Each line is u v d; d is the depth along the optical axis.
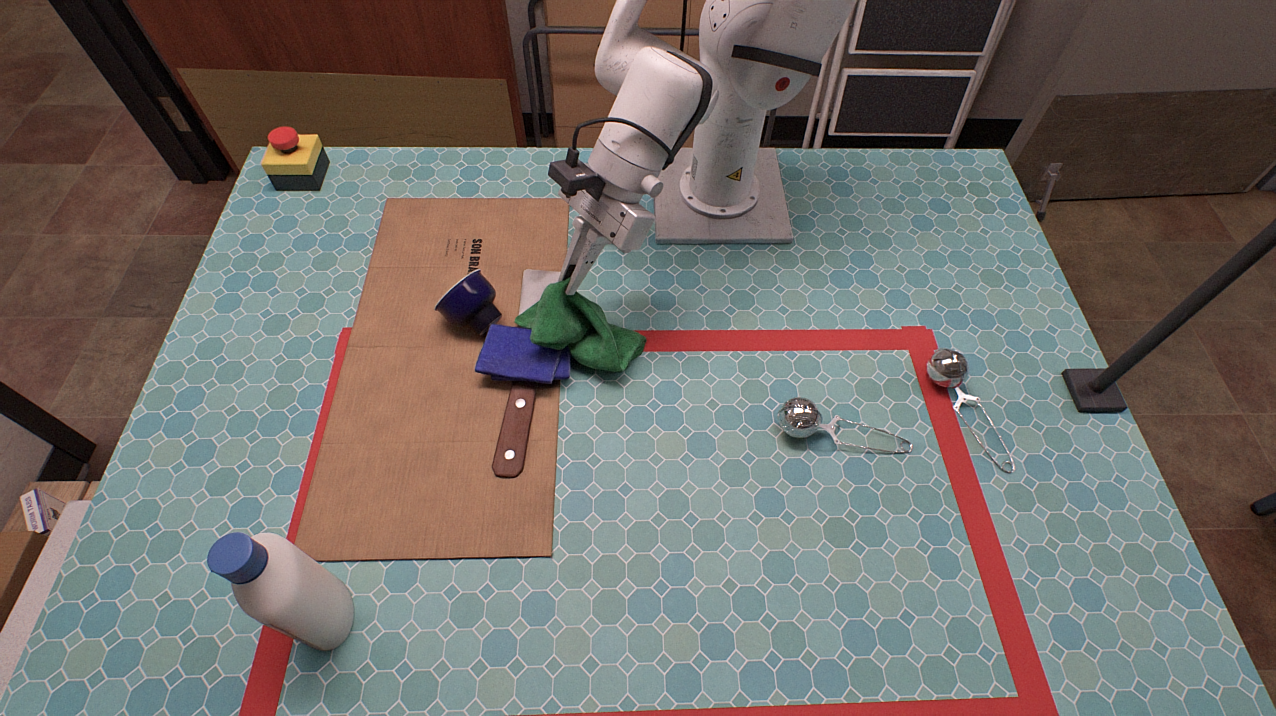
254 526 0.741
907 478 0.796
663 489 0.779
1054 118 1.884
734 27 0.764
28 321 1.802
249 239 0.975
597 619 0.697
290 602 0.563
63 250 1.943
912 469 0.803
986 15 1.791
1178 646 0.699
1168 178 2.127
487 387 0.843
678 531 0.752
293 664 0.665
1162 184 2.147
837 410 0.845
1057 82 1.784
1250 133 1.997
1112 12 1.628
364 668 0.665
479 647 0.679
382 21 1.655
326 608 0.624
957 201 1.063
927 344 0.905
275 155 0.997
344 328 0.892
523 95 2.144
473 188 1.047
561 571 0.724
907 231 1.023
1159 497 0.792
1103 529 0.768
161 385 0.836
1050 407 0.856
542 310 0.795
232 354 0.865
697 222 1.004
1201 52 1.746
